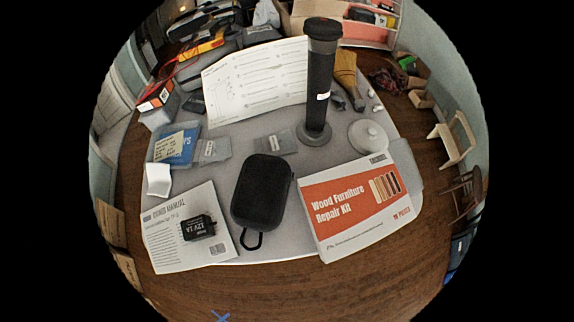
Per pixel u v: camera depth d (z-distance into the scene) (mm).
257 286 848
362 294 771
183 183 374
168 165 366
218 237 308
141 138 1419
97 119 1258
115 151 1401
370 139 380
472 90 565
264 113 448
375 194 274
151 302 582
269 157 337
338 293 798
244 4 617
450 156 912
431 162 1124
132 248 889
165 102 389
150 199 356
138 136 1440
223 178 375
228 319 710
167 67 2070
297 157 388
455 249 659
